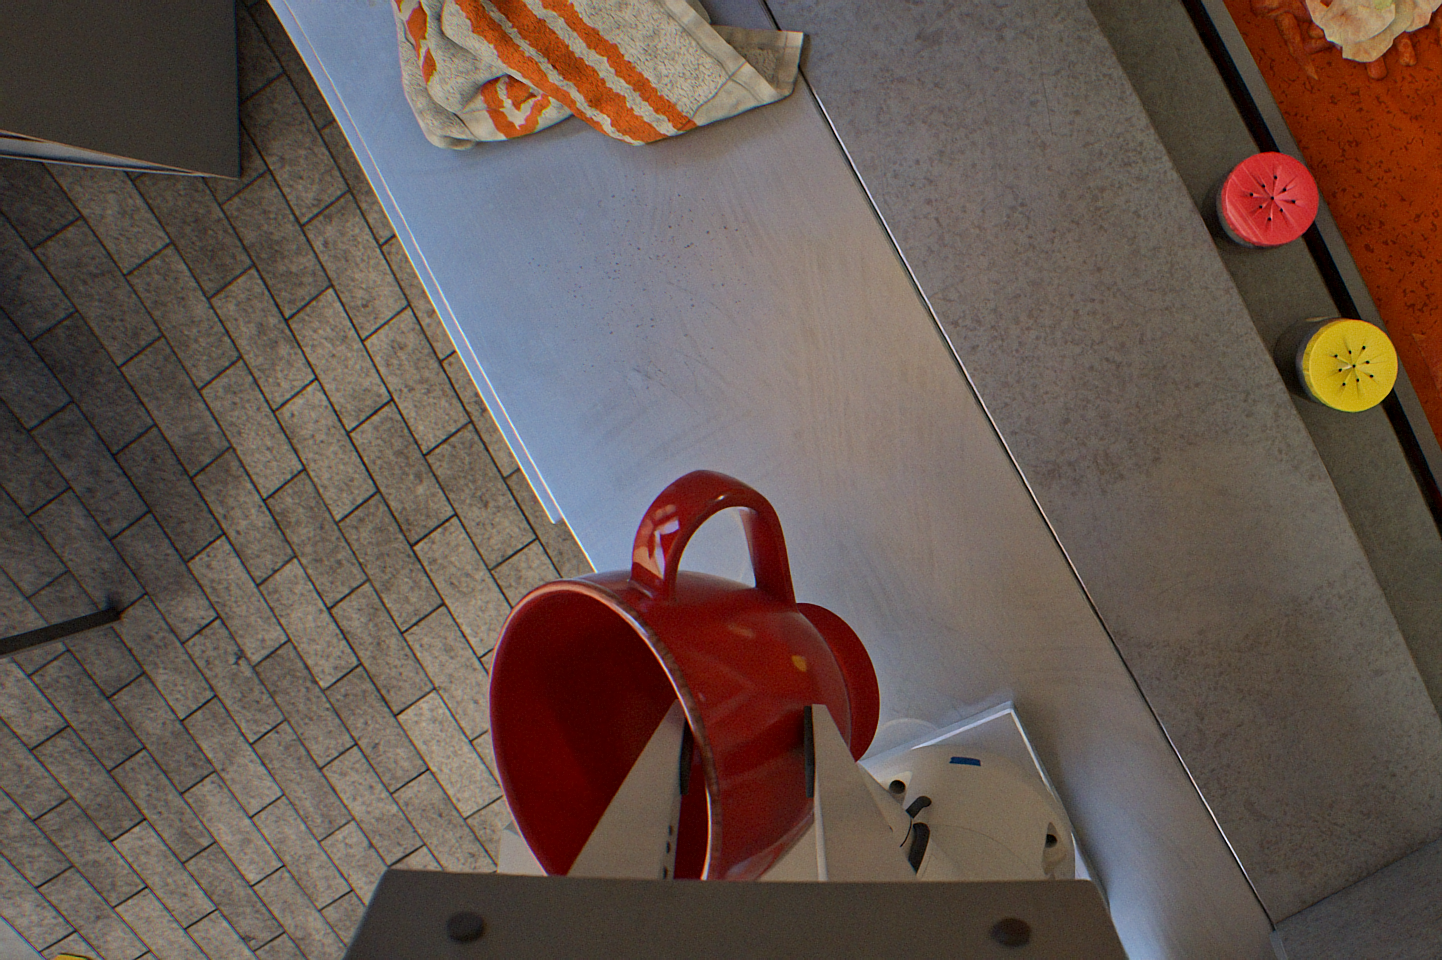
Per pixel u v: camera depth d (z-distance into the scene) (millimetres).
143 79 1081
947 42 545
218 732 1476
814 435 596
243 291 1304
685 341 573
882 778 612
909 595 627
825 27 535
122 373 1308
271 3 498
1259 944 716
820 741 267
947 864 497
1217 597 648
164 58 1105
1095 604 641
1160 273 594
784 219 562
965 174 567
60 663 1411
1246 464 628
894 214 568
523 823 294
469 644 1495
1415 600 736
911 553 621
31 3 948
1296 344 624
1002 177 570
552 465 582
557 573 1485
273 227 1286
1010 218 576
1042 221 579
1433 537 726
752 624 285
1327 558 649
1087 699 656
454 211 534
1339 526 644
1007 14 545
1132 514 629
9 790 1456
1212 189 614
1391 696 677
